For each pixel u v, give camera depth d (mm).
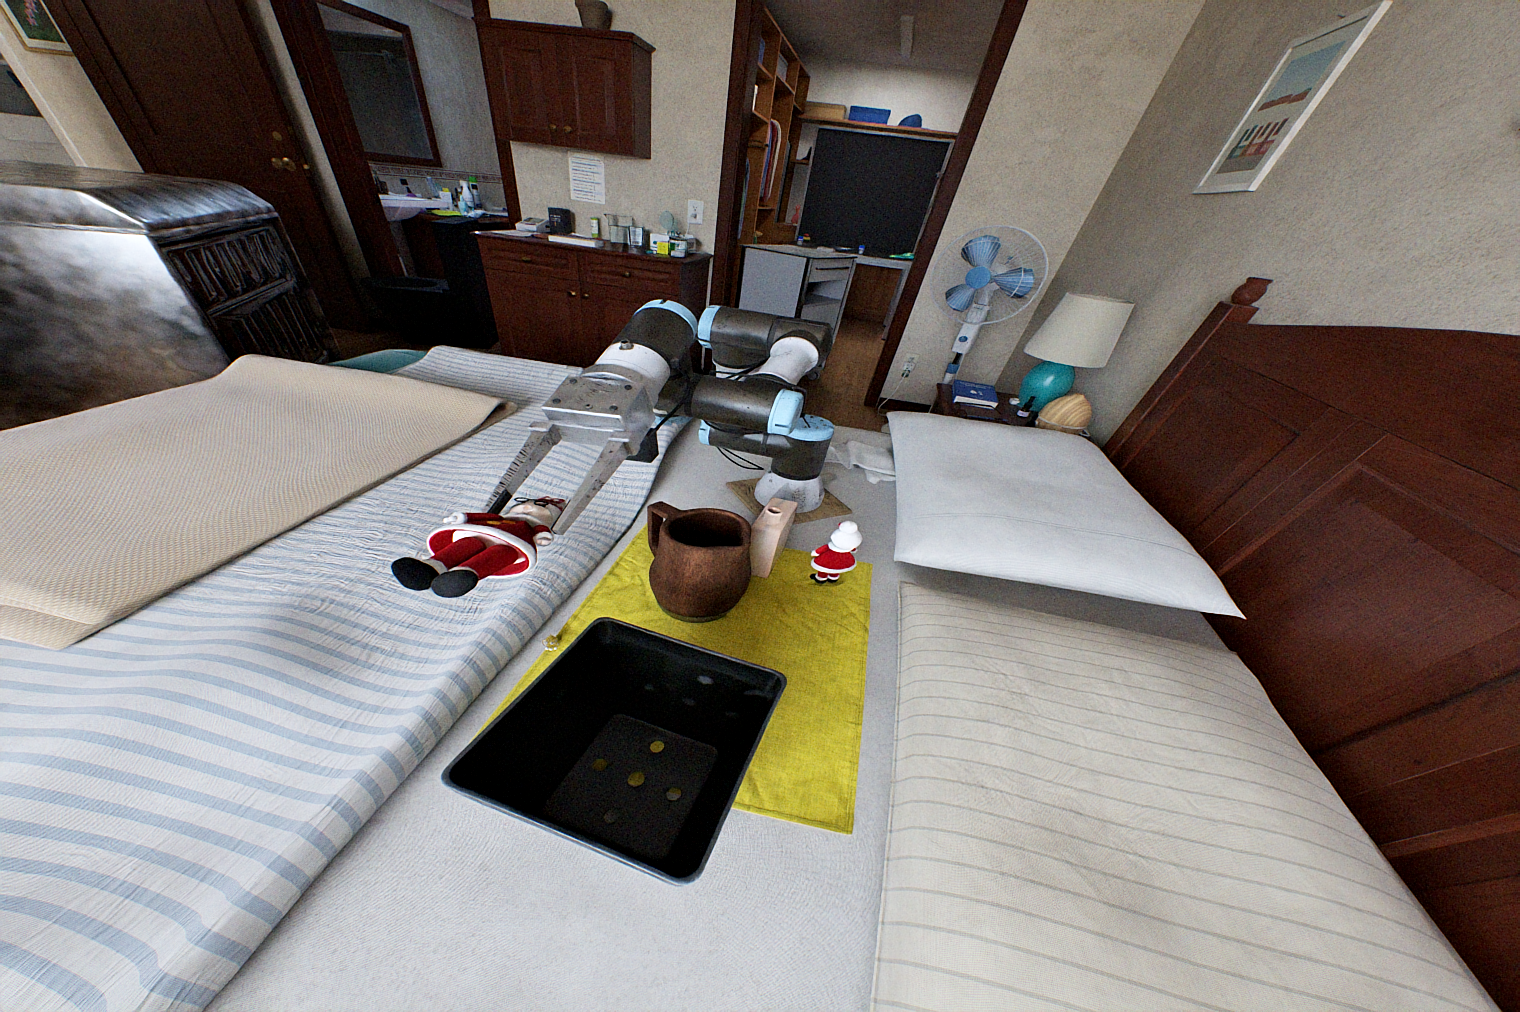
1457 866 487
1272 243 1041
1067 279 2099
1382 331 703
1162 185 1562
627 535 835
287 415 977
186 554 634
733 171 2214
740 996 371
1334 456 720
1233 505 864
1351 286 839
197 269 1285
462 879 413
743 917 411
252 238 1523
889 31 3352
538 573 676
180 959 319
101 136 2640
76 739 422
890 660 664
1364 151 894
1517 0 723
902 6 2919
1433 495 592
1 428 1303
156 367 1300
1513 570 512
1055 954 340
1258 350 909
